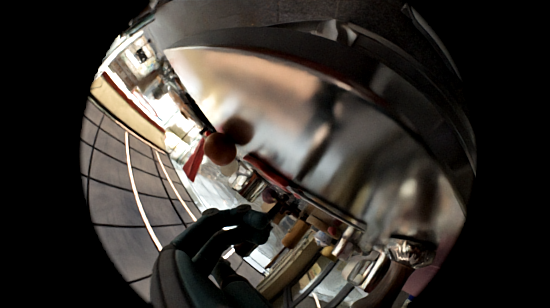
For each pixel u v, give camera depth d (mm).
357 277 112
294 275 1530
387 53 157
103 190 575
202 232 53
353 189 60
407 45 227
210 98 99
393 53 146
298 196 148
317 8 355
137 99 2851
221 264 56
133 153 1875
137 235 805
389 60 167
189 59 59
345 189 66
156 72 1464
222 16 634
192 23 806
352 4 240
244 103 65
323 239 413
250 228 75
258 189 323
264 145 104
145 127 2956
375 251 125
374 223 75
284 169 124
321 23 193
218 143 176
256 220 68
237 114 87
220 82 62
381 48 159
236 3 479
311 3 341
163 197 2101
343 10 296
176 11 615
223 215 71
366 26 303
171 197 2448
